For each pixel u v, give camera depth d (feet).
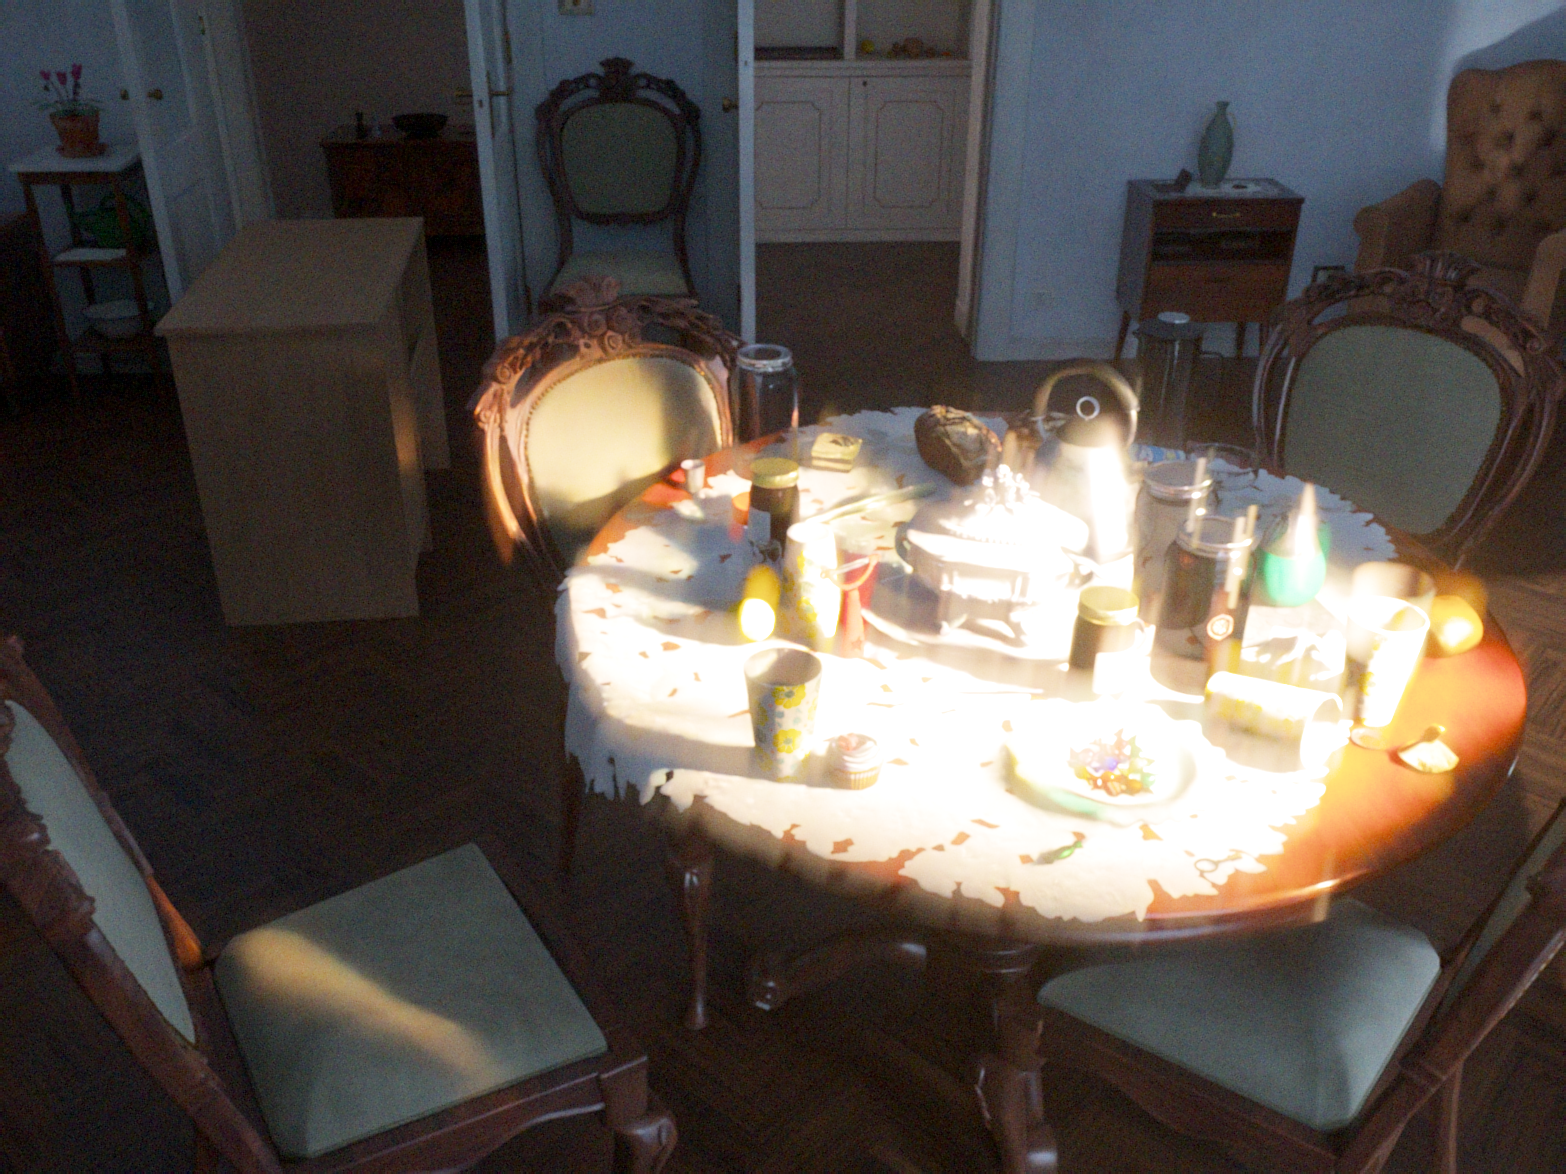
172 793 9.457
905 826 5.043
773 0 21.661
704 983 7.609
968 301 17.741
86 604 11.750
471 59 13.720
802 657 5.255
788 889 8.631
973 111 17.137
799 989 7.681
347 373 10.596
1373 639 5.425
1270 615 6.394
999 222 16.527
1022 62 15.690
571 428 7.688
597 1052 5.523
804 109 21.337
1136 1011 5.594
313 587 11.374
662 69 15.546
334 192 21.243
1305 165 16.477
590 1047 5.514
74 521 13.153
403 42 21.653
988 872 4.822
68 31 15.007
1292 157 16.424
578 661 6.057
